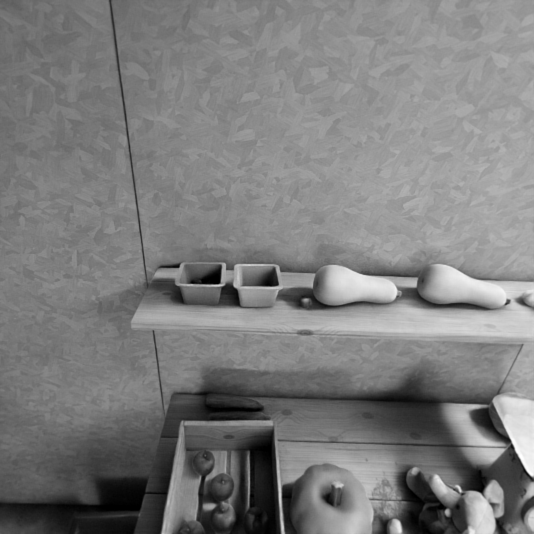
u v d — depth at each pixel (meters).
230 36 0.798
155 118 0.881
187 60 0.821
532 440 0.943
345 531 0.849
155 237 1.036
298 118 0.879
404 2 0.767
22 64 0.826
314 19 0.782
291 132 0.895
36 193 0.974
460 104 0.862
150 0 0.767
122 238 1.038
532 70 0.827
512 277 1.095
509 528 0.966
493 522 0.841
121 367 1.283
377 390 1.333
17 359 1.266
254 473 1.080
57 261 1.075
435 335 0.866
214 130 0.894
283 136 0.900
